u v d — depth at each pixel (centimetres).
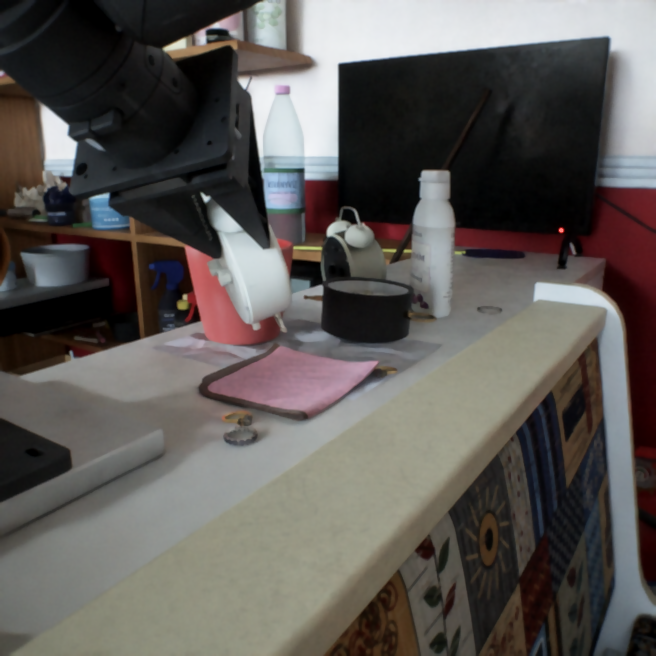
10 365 207.3
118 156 31.0
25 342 210.7
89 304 194.9
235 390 46.9
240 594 22.5
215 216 39.8
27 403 41.0
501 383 43.5
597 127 98.7
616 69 104.9
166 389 48.4
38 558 27.8
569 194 103.5
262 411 44.1
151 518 31.0
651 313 111.0
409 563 29.3
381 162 122.5
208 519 30.9
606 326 66.1
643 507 96.0
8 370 207.0
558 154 103.0
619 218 110.3
